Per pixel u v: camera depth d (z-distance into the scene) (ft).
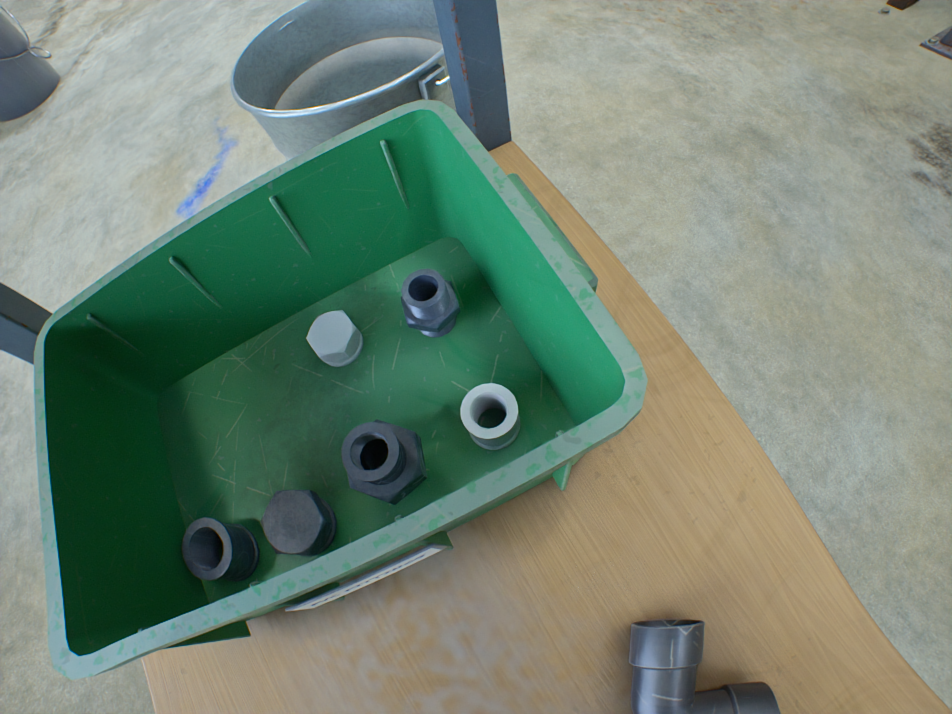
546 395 1.235
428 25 1.993
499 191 0.944
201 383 1.373
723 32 2.736
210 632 0.896
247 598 0.689
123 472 1.063
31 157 3.302
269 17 3.501
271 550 1.152
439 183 1.277
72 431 0.945
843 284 1.924
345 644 1.051
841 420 1.693
